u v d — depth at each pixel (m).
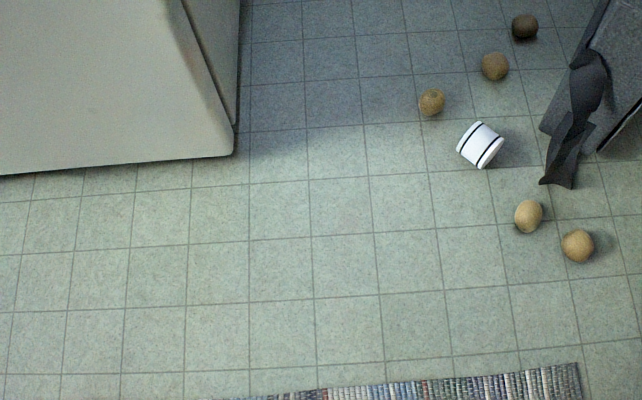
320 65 0.921
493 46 0.924
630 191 0.805
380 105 0.883
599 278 0.754
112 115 0.665
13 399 0.717
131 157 0.777
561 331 0.727
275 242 0.797
